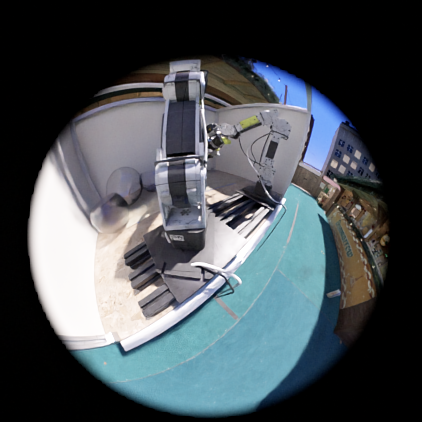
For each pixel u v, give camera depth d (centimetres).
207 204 43.7
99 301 12.4
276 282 97.4
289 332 50.9
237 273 108.6
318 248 130.5
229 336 61.2
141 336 10.8
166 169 9.7
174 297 15.5
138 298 16.8
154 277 19.7
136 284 15.9
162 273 17.7
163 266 18.3
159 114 27.7
